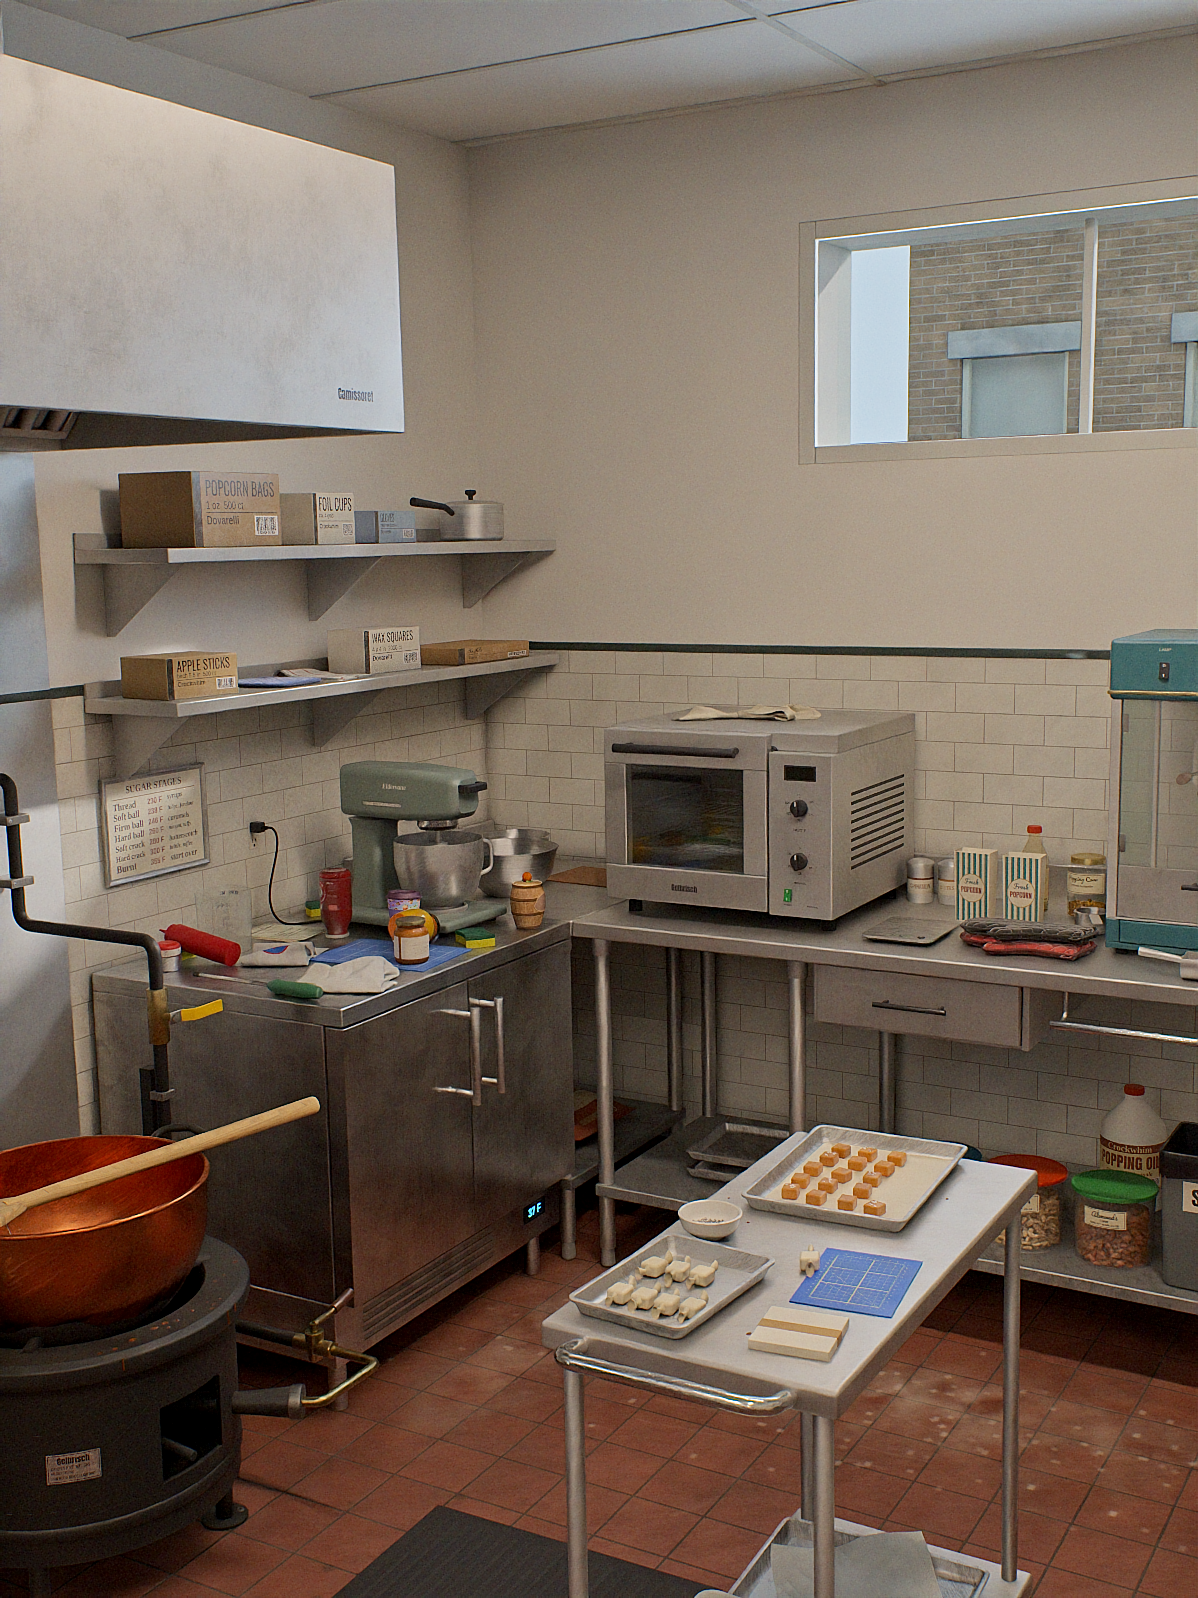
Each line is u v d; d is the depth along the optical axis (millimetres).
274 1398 3177
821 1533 2079
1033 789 4409
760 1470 3501
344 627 4597
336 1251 3654
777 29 3838
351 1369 3956
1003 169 4228
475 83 4256
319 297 2974
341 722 4464
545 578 5026
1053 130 4159
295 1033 3620
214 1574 3195
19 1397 2902
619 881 4342
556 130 4762
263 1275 3764
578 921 4311
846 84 4324
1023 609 4355
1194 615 4157
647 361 4766
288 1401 3168
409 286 4751
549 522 4992
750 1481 3462
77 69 3722
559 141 4802
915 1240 2446
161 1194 3353
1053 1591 3097
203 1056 3759
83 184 2517
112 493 3871
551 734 5092
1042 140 4174
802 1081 4120
